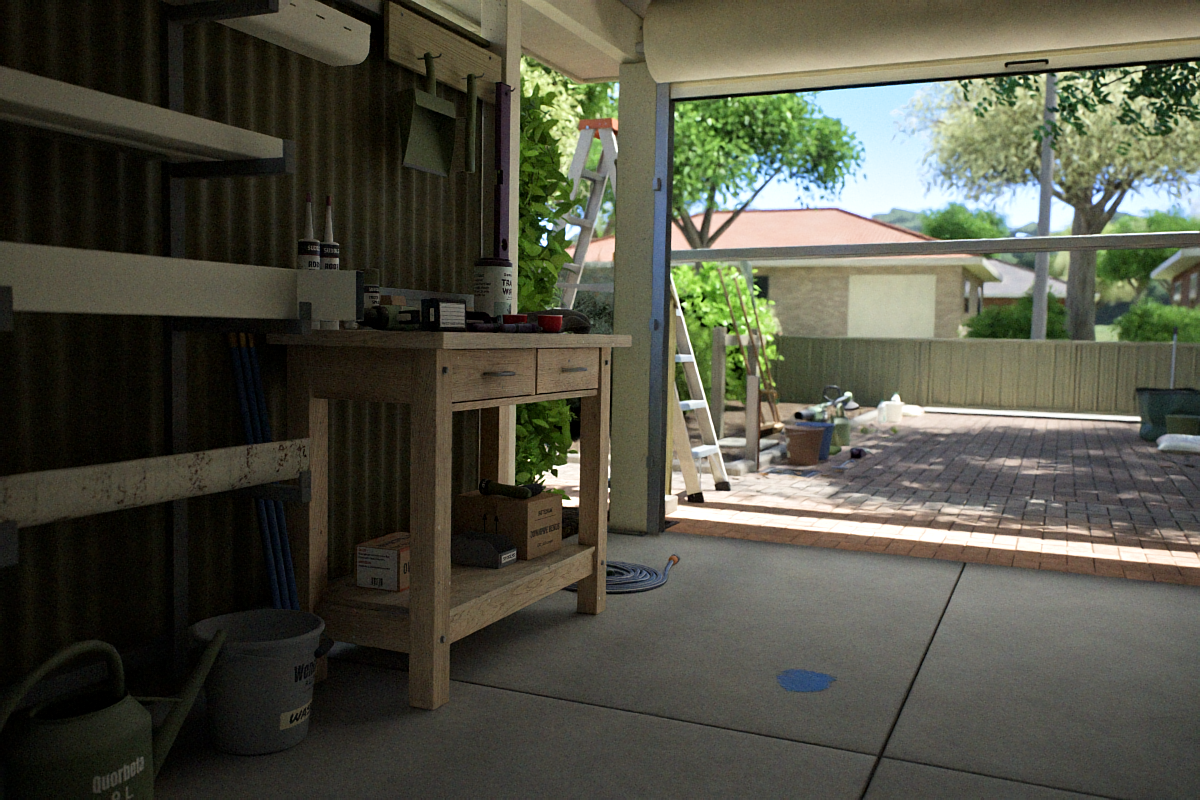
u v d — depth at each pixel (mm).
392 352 2430
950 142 27570
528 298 4336
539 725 2347
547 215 4337
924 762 2189
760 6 3926
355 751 2184
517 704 2477
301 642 2164
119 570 2198
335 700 2480
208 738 2239
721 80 4362
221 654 2114
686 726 2359
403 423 3138
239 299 1953
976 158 25637
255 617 2341
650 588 3604
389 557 2641
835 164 25171
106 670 2125
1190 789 2087
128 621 2237
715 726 2370
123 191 2174
